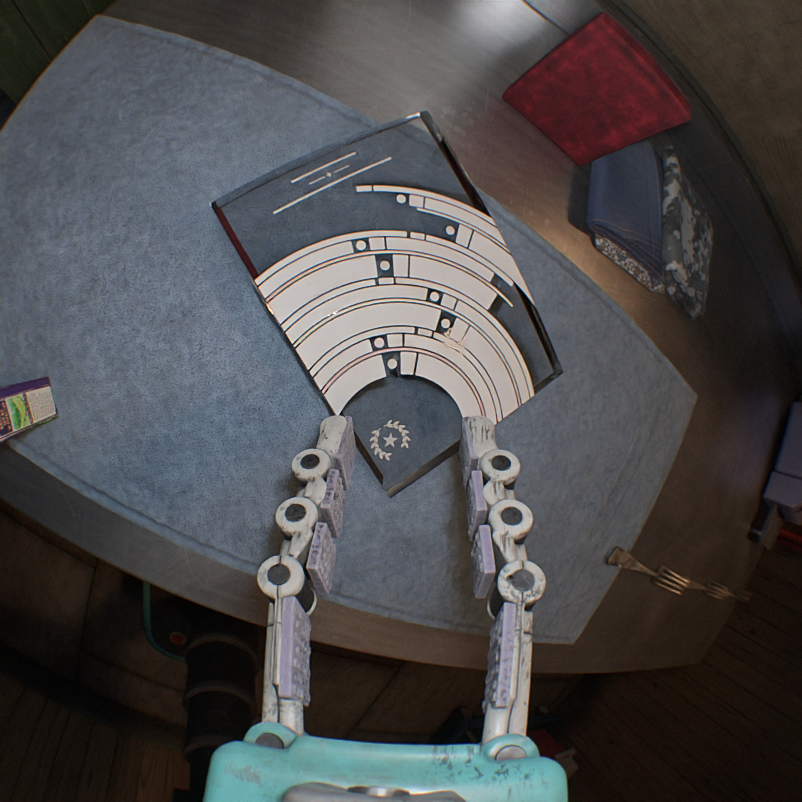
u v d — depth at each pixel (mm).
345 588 263
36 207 168
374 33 212
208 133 196
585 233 282
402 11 213
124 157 182
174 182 196
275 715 84
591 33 146
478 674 1510
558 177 269
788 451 438
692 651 493
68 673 988
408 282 212
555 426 294
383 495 261
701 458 375
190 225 203
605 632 371
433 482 270
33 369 185
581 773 1338
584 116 217
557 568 320
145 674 1087
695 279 309
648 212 280
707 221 318
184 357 214
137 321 203
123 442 210
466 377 230
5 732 539
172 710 1133
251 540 241
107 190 183
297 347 201
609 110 198
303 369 235
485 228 221
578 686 1761
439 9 220
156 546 225
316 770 60
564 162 269
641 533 356
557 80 199
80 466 202
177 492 223
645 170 275
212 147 198
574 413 298
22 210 164
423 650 295
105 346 199
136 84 172
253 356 226
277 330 228
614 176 255
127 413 208
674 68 253
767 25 104
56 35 319
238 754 61
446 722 1523
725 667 1097
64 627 977
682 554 397
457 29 227
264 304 223
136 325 203
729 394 381
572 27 241
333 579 260
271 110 204
